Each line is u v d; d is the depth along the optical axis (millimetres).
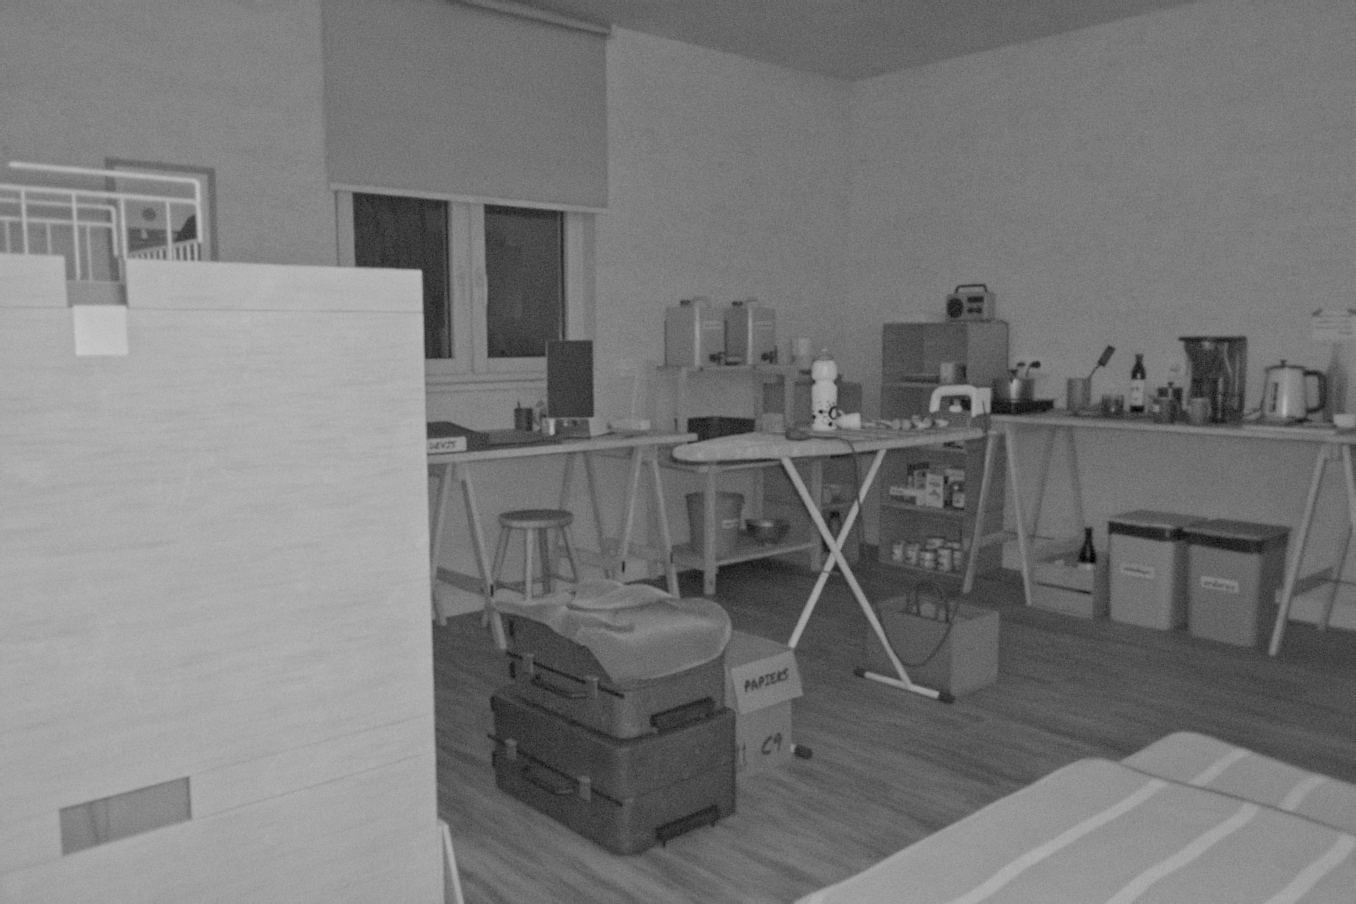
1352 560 4152
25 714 843
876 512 5883
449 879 1121
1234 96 4355
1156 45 4575
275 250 3846
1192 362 4223
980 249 5283
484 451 3769
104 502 870
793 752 2937
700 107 5118
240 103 3729
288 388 962
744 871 2298
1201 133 4462
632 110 4852
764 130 5409
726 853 2378
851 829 2492
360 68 3956
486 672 3672
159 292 885
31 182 3336
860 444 2952
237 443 936
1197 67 4455
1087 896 1231
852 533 5495
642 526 5073
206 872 945
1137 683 3529
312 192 3918
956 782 2752
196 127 3641
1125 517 4274
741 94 5287
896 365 5390
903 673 3412
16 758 842
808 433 3180
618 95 4795
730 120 5251
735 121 5274
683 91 5041
